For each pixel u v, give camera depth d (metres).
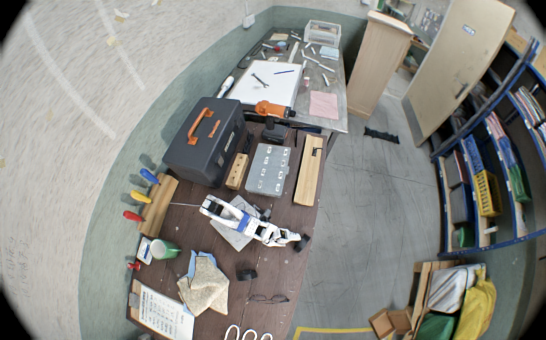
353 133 1.766
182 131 0.606
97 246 0.334
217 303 0.456
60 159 0.208
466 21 0.471
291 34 1.454
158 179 0.625
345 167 1.574
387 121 1.874
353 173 1.544
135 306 0.402
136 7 0.251
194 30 0.578
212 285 0.454
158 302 0.438
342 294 1.051
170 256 0.502
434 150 1.686
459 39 0.681
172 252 0.511
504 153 0.568
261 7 1.125
